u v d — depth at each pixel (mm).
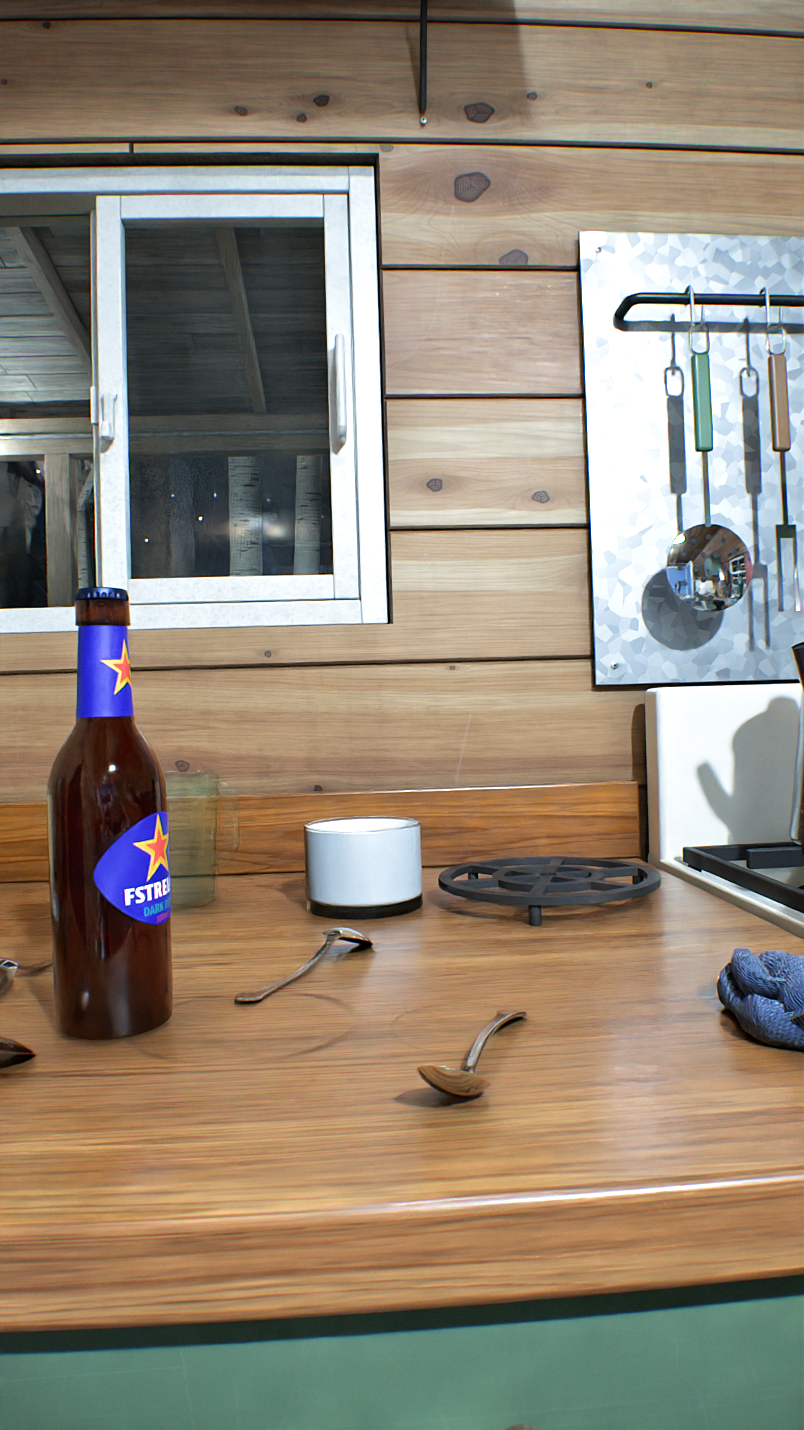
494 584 936
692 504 936
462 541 934
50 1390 299
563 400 941
